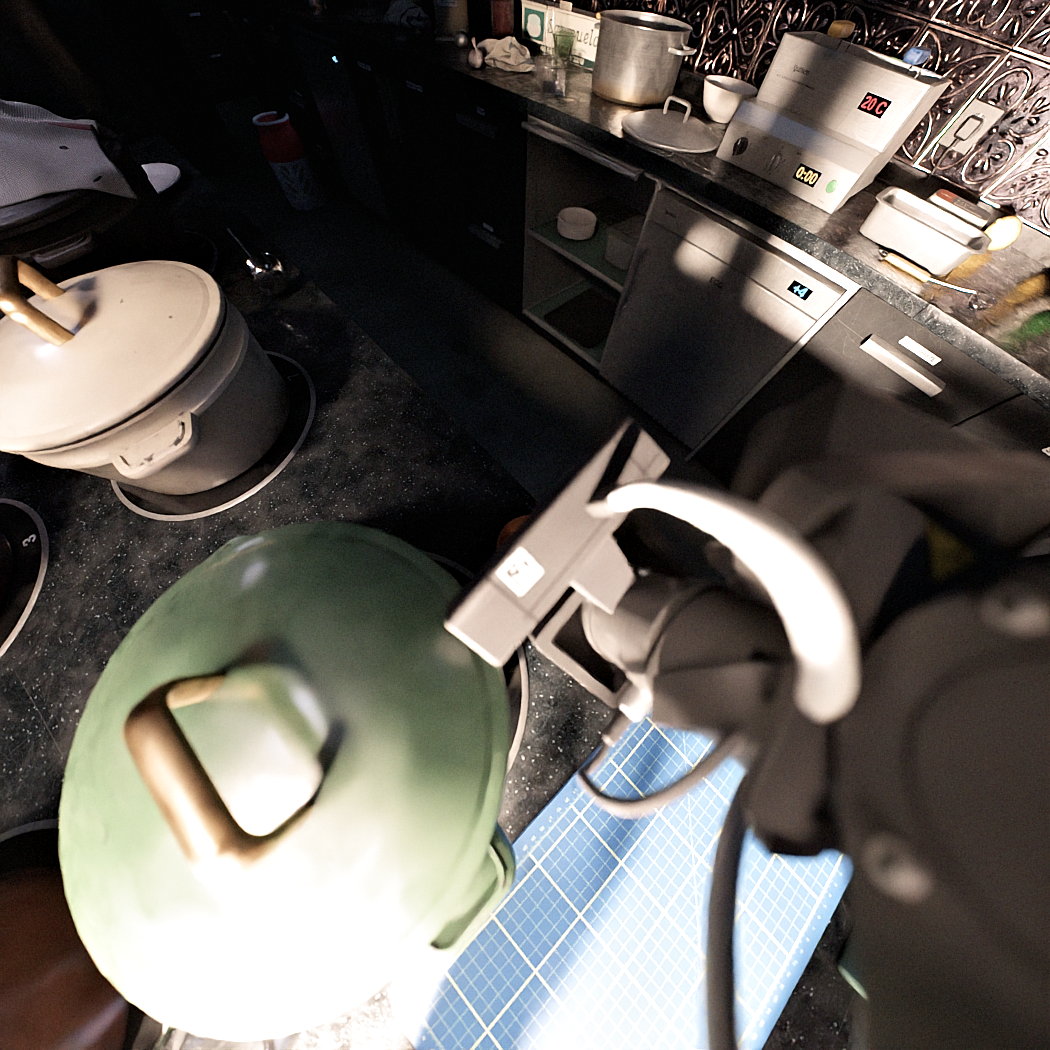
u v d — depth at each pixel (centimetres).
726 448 119.0
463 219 140.0
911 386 66.4
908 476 6.0
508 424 145.0
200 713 12.5
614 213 130.1
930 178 72.7
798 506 6.9
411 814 12.3
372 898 11.3
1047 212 63.2
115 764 11.9
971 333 53.4
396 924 11.4
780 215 63.7
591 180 123.8
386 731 13.0
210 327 23.5
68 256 29.5
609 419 149.2
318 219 204.9
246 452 30.9
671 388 120.6
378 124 135.5
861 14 63.7
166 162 59.5
